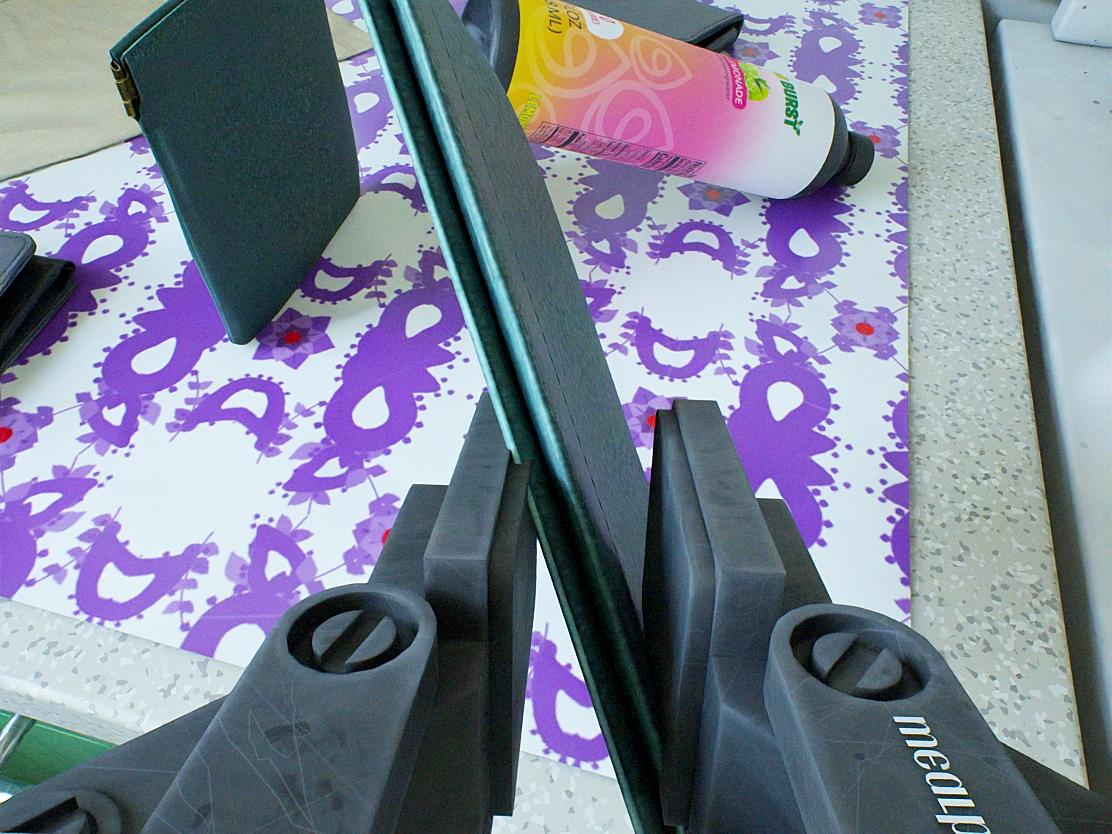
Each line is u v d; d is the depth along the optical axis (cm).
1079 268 38.9
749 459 30.0
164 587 26.1
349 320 34.1
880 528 28.2
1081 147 45.6
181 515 27.8
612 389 15.6
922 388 32.7
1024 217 42.4
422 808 6.0
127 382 31.5
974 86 48.3
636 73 31.3
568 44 29.9
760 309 35.2
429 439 30.2
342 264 36.4
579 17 30.5
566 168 41.6
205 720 5.7
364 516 28.0
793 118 35.1
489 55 29.0
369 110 44.6
